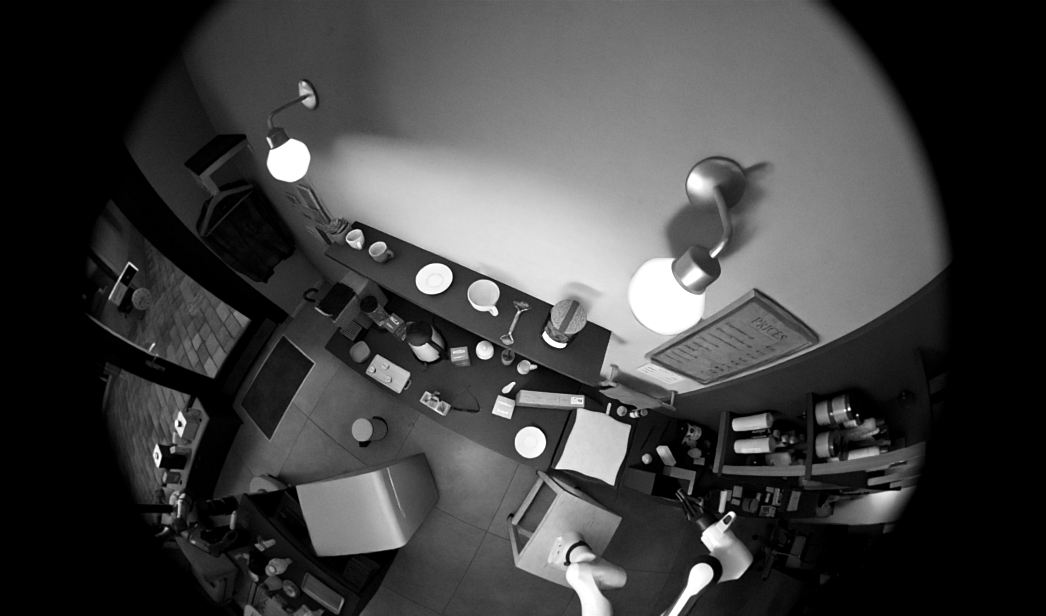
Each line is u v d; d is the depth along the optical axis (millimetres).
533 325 676
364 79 310
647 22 145
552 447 975
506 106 303
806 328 331
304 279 1917
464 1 175
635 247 425
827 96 86
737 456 662
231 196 794
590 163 332
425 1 178
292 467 1310
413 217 641
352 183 612
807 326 329
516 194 442
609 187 352
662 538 1373
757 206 249
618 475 929
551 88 258
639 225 383
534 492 1395
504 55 236
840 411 309
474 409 1020
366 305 965
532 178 398
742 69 134
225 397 1301
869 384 263
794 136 151
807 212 203
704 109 197
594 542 877
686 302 263
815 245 224
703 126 214
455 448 1655
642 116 243
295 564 526
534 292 706
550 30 191
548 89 261
